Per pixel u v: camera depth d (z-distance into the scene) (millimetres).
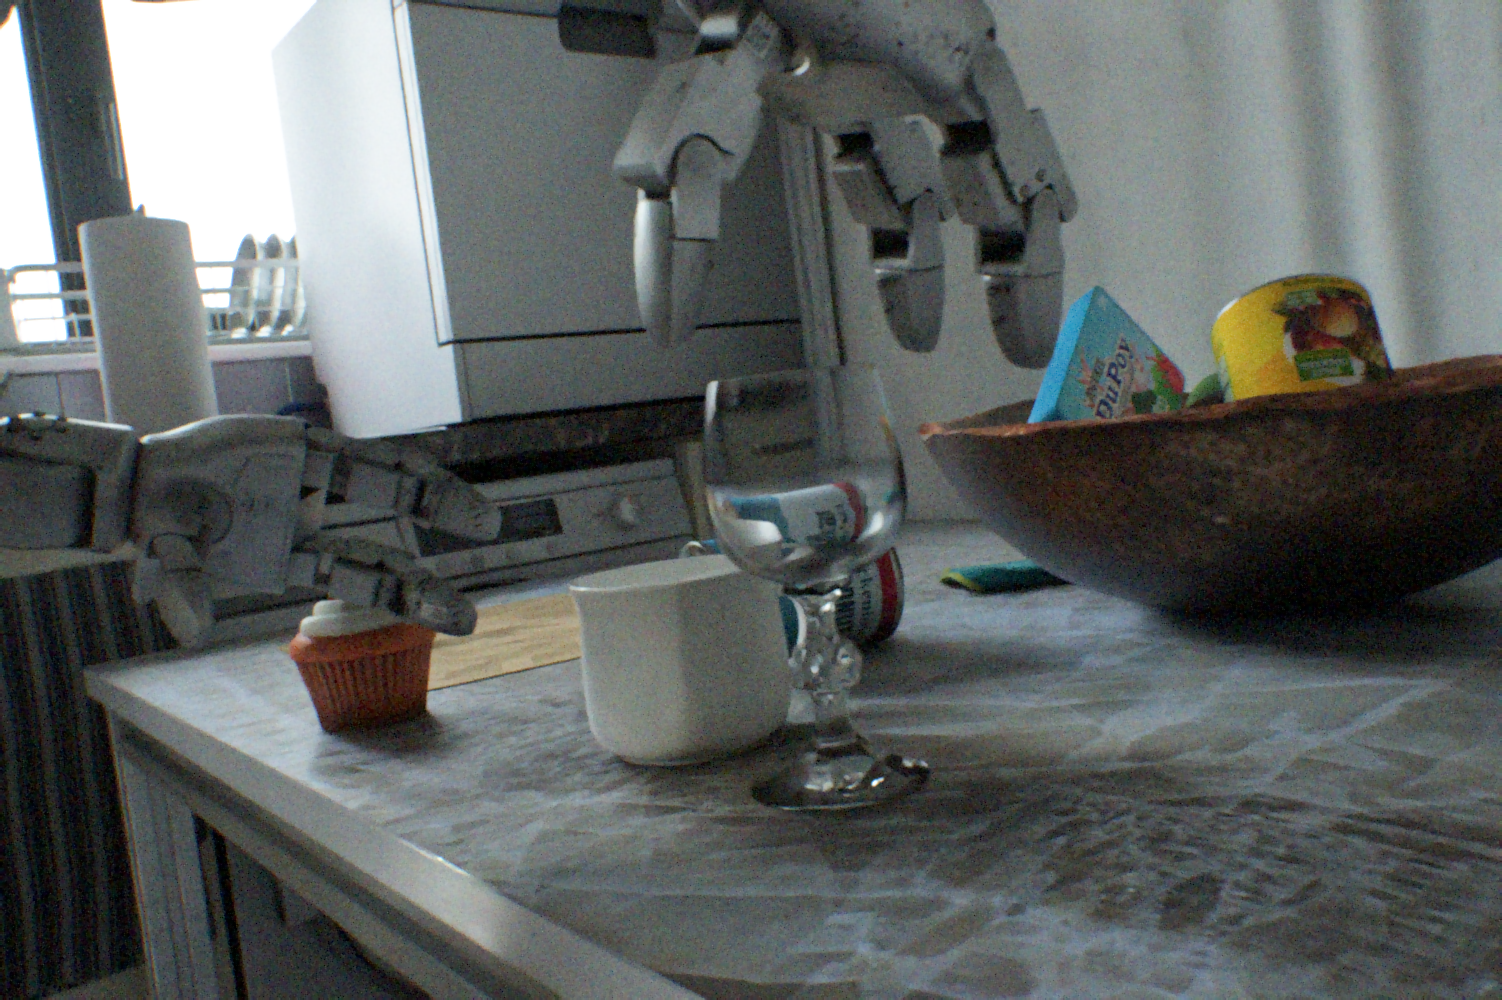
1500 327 926
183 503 560
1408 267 969
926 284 432
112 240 1308
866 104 368
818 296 1495
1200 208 1110
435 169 1436
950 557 1057
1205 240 1111
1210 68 1090
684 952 320
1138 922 305
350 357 1709
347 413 1748
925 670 622
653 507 1532
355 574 610
